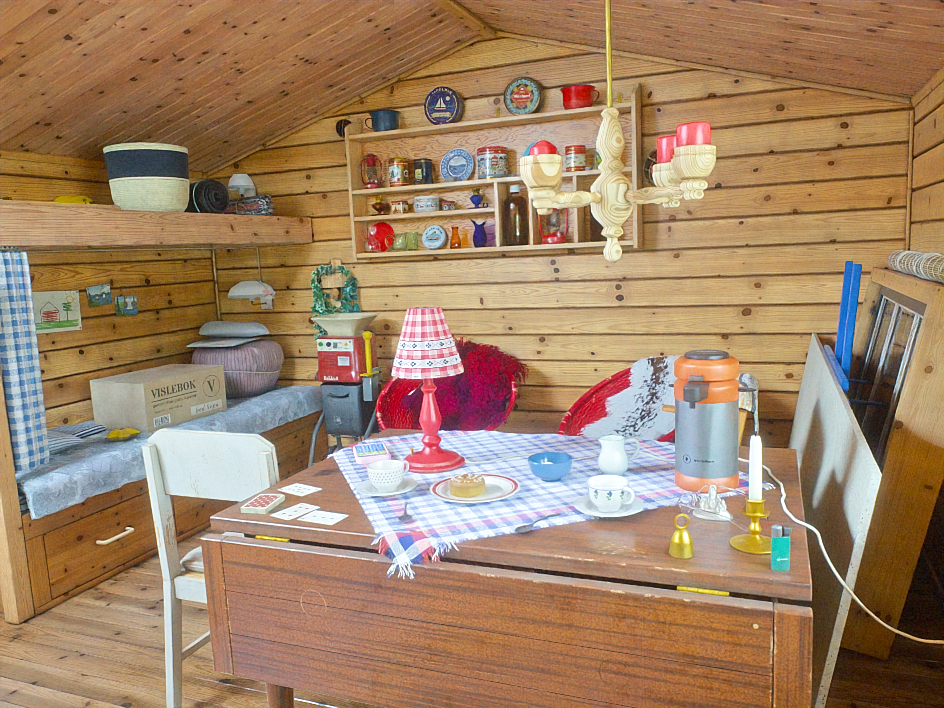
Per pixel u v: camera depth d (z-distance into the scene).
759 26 2.642
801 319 3.505
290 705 1.658
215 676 2.318
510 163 3.907
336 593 1.440
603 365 3.891
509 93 3.776
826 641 1.525
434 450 1.855
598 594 1.239
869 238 3.350
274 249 4.544
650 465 1.788
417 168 3.974
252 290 4.358
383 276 4.294
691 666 1.197
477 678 1.350
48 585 2.827
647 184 3.673
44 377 3.635
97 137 3.617
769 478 1.653
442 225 4.102
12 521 2.689
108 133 3.612
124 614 2.761
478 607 1.328
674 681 1.212
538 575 1.297
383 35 3.513
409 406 3.916
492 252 4.026
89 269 3.869
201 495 2.010
